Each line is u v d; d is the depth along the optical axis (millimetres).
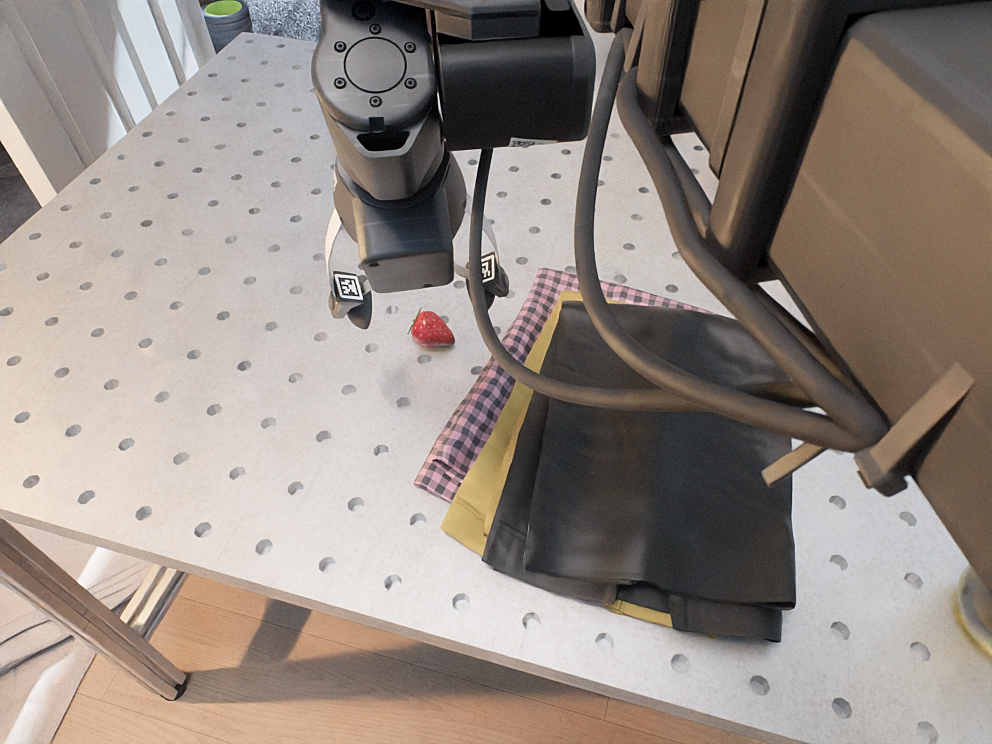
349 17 246
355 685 1168
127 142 844
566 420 546
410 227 304
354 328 646
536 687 1165
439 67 245
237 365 618
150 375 611
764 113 109
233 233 734
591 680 449
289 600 538
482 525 511
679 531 486
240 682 1171
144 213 756
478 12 225
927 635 466
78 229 739
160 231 736
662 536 479
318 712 1141
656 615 470
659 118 161
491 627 470
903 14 96
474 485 522
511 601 481
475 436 549
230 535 513
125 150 833
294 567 498
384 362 620
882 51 93
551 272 670
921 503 529
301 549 506
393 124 242
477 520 512
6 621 1193
